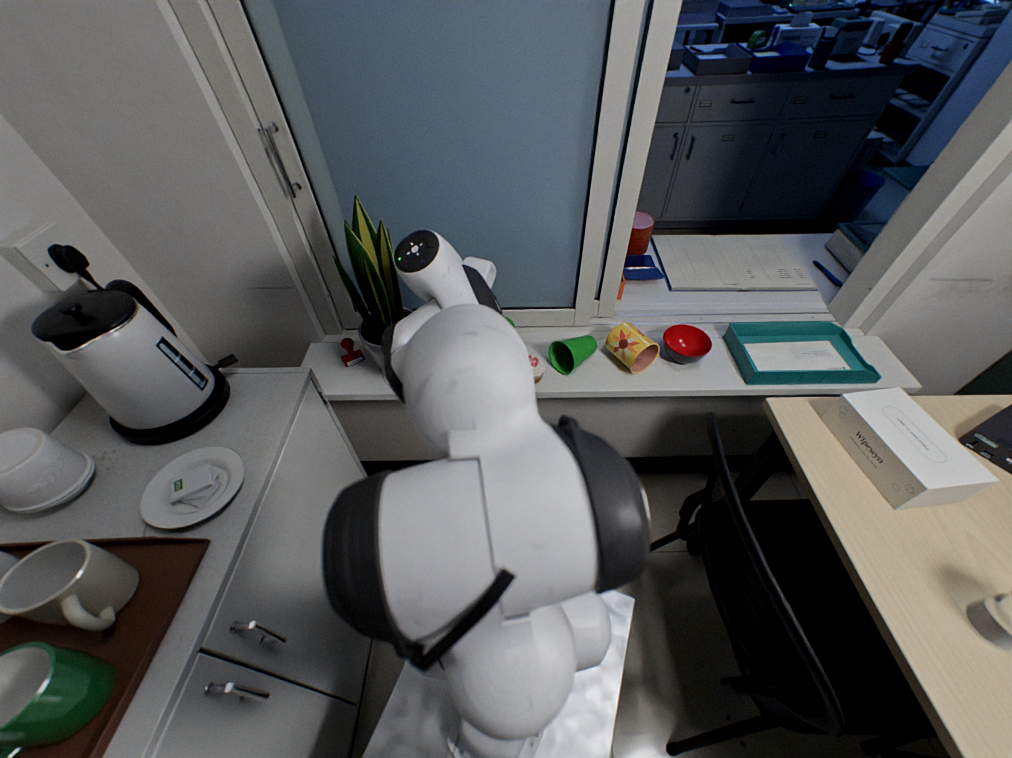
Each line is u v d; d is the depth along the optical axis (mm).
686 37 3806
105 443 763
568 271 1039
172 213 864
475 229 954
